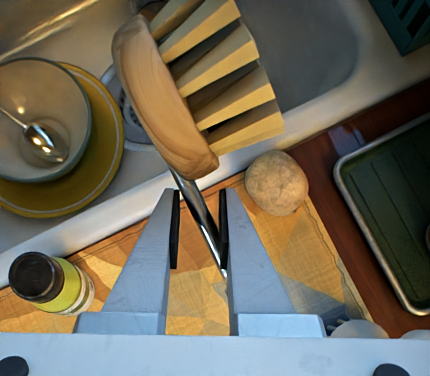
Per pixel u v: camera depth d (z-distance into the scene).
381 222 0.359
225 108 0.118
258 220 0.367
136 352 0.085
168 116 0.118
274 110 0.122
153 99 0.116
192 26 0.112
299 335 0.101
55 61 0.561
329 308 0.361
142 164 0.570
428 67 0.356
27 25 0.569
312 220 0.365
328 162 0.367
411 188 0.359
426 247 0.356
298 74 0.475
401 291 0.346
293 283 0.364
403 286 0.356
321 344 0.085
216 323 0.366
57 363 0.084
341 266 0.362
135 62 0.115
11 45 0.579
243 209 0.145
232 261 0.125
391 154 0.361
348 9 0.367
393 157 0.360
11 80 0.528
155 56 0.114
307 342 0.086
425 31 0.330
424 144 0.359
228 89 0.120
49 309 0.317
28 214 0.556
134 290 0.117
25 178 0.534
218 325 0.366
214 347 0.086
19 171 0.546
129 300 0.114
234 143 0.130
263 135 0.135
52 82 0.531
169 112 0.117
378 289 0.361
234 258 0.126
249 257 0.126
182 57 0.125
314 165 0.368
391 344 0.085
